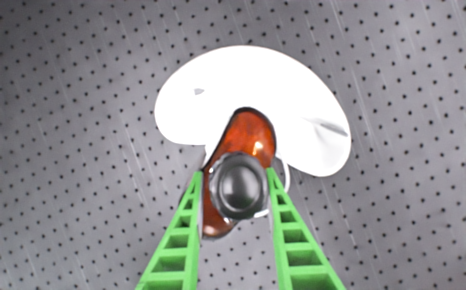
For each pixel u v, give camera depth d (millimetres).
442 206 484
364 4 476
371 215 496
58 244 556
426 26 469
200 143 477
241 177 152
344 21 481
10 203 560
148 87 520
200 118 500
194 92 485
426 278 494
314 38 487
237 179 151
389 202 492
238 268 524
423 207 487
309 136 489
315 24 486
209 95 501
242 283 525
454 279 489
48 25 531
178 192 527
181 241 145
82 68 530
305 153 476
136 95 523
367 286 504
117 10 517
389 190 491
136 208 536
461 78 469
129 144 530
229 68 484
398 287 499
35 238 560
